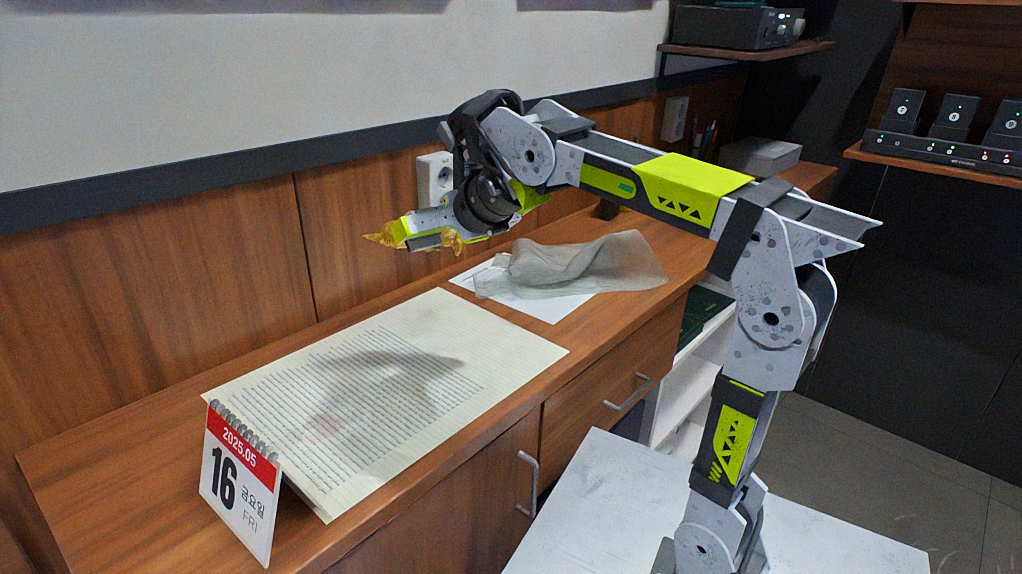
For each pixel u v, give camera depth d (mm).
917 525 1665
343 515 571
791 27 1395
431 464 636
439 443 664
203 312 746
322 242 851
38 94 546
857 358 2002
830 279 423
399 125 875
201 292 735
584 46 1178
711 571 532
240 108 693
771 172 1677
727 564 515
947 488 1795
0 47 514
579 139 511
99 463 622
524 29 1025
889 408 1990
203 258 722
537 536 695
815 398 2159
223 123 684
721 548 513
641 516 726
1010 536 1641
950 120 1471
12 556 653
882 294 1876
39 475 605
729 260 409
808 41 1646
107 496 583
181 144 657
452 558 743
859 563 675
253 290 791
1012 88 1484
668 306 1046
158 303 698
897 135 1524
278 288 820
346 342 844
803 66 1796
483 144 545
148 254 670
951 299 1751
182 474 612
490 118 520
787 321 397
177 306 717
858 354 1995
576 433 919
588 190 475
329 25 743
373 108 838
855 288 1925
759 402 432
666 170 439
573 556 672
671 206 428
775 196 400
